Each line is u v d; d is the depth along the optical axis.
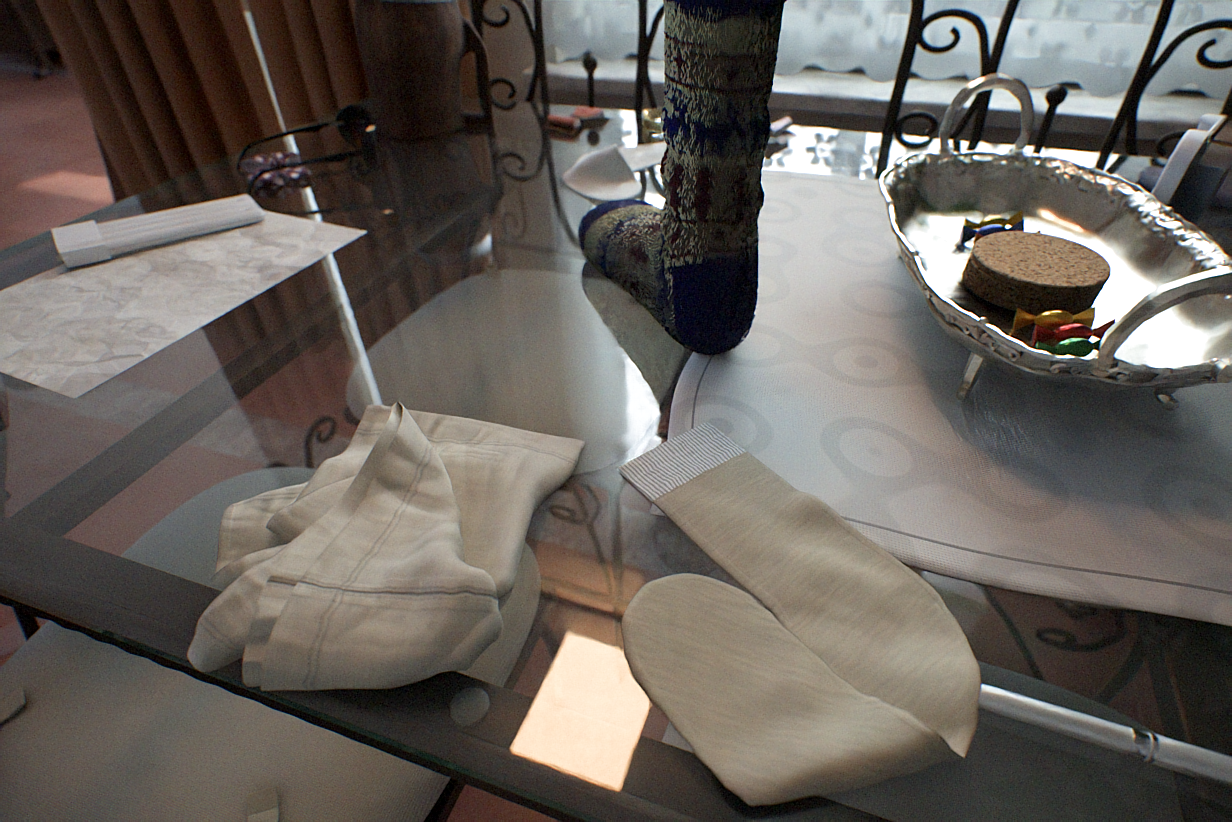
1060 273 0.472
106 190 2.848
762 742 0.276
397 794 0.512
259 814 0.479
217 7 1.316
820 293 0.567
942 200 0.608
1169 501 0.382
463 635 0.297
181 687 0.555
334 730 0.337
